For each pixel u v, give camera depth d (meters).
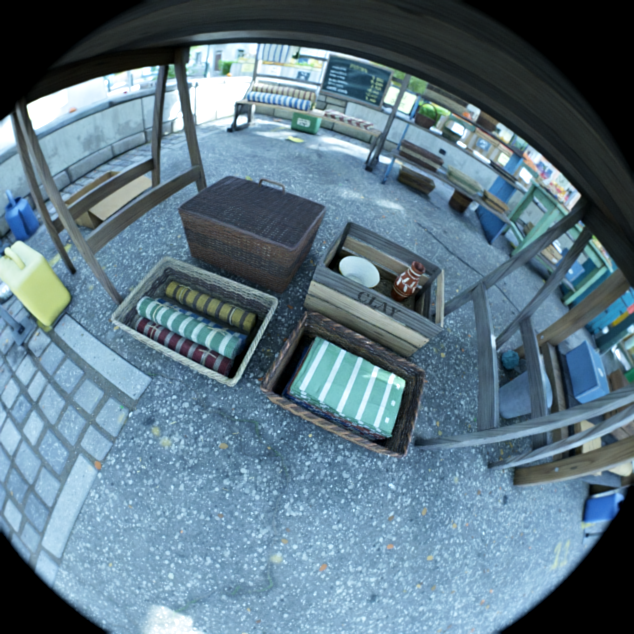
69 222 0.395
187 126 0.620
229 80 1.716
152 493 0.425
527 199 1.415
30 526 0.225
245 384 0.630
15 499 0.244
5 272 0.368
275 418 0.598
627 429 0.401
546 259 1.404
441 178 1.344
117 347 0.594
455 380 0.772
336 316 0.767
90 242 0.479
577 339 1.270
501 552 0.421
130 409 0.525
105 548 0.299
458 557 0.426
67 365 0.518
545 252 1.380
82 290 0.655
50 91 0.167
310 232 0.704
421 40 0.125
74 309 0.612
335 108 2.097
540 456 0.404
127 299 0.557
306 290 0.847
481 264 1.294
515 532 0.462
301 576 0.383
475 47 0.081
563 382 0.598
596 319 1.307
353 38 0.209
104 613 0.169
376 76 1.209
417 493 0.541
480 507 0.524
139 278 0.734
